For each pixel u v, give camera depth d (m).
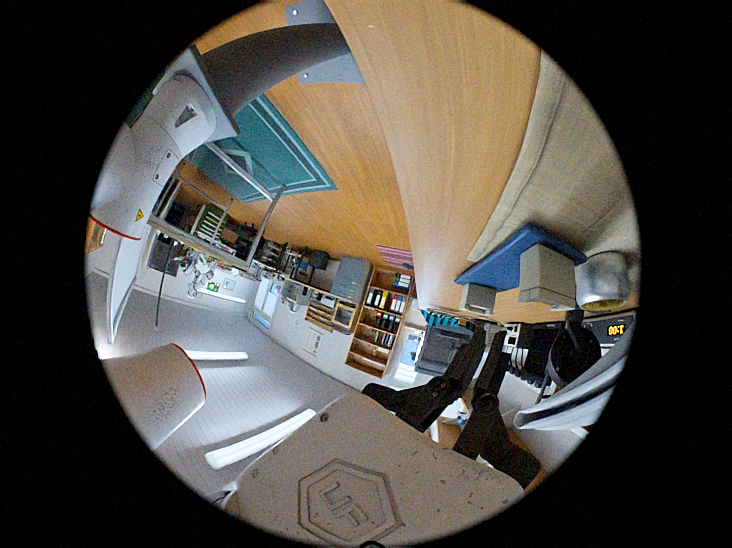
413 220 0.113
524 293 0.062
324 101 0.546
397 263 2.842
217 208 2.690
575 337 0.058
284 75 0.166
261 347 3.120
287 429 1.099
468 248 0.118
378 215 1.568
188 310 2.425
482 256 0.117
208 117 0.097
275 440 0.883
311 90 0.478
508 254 0.081
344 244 2.773
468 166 0.053
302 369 3.002
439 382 0.066
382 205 1.384
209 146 0.625
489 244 0.097
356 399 0.062
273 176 1.310
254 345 3.028
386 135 0.055
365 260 3.146
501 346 0.061
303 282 4.096
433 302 0.488
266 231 3.555
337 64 0.330
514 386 0.421
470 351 0.070
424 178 0.072
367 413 0.053
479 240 0.099
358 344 3.225
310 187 1.391
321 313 3.695
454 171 0.059
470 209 0.078
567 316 0.078
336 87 0.459
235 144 0.870
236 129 0.147
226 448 0.453
